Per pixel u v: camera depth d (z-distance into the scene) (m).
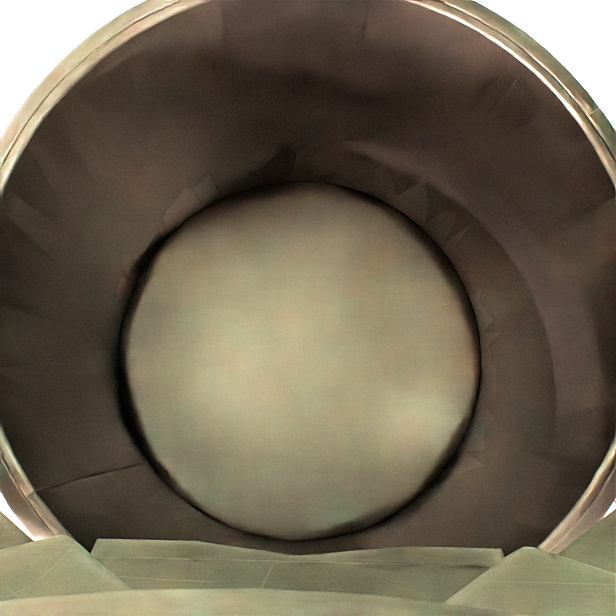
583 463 0.132
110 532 0.140
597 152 0.128
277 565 0.082
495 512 0.156
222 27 0.138
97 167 0.157
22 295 0.144
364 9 0.135
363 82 0.162
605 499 0.124
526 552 0.067
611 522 0.077
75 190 0.154
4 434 0.123
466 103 0.152
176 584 0.079
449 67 0.144
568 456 0.140
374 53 0.149
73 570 0.063
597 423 0.134
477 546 0.146
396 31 0.140
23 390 0.140
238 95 0.167
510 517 0.146
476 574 0.082
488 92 0.144
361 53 0.150
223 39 0.142
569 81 0.129
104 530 0.138
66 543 0.066
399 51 0.146
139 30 0.128
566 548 0.073
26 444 0.131
